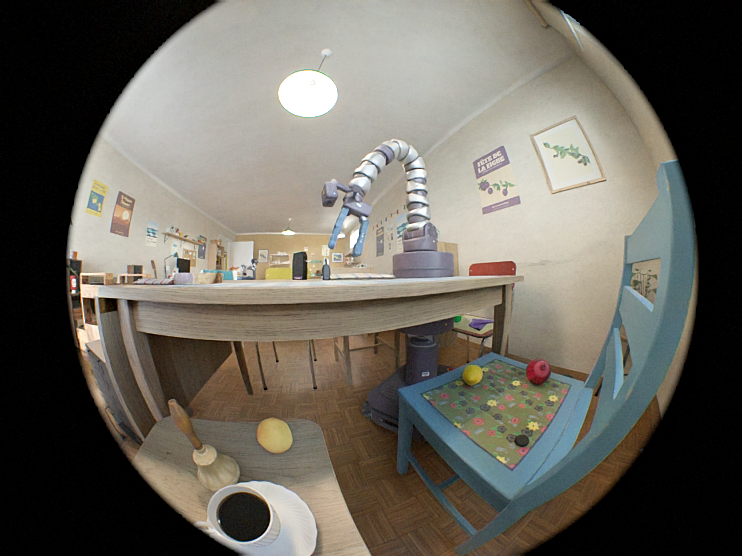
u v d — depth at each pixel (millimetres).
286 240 6113
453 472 338
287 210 3991
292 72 721
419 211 729
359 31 450
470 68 698
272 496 74
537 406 220
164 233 1499
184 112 518
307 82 593
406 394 384
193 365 376
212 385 676
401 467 366
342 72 836
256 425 213
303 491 102
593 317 543
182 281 218
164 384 187
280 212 4051
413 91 1076
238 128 1139
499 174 1174
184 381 290
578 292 662
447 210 1845
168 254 1716
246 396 710
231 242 4787
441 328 665
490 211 1320
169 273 1758
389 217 3228
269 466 129
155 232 1295
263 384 835
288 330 283
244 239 5390
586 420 253
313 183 2856
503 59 490
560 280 792
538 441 134
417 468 291
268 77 685
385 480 341
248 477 91
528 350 972
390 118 1469
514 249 1143
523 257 1071
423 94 1102
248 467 109
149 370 120
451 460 192
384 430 627
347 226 5991
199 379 387
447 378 439
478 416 258
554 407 190
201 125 814
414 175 736
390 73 877
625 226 328
